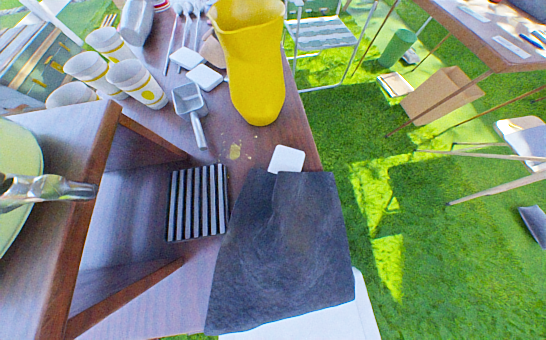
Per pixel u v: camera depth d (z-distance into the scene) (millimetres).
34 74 915
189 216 240
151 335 191
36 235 94
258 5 179
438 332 686
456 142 1102
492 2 670
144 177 281
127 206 260
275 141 312
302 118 335
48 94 977
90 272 203
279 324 461
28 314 77
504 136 647
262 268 208
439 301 737
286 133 319
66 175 111
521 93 1353
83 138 125
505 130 662
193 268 224
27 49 891
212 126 327
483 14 614
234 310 200
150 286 162
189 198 252
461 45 1647
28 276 84
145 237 240
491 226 880
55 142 123
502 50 503
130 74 300
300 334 451
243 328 196
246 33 141
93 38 328
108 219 251
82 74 274
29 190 68
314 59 1499
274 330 455
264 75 198
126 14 397
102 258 227
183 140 313
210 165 276
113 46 326
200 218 250
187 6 503
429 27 1809
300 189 262
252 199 261
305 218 243
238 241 235
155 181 278
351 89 1336
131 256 229
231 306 202
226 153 301
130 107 351
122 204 261
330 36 1013
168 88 375
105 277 172
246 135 317
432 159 1072
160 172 285
